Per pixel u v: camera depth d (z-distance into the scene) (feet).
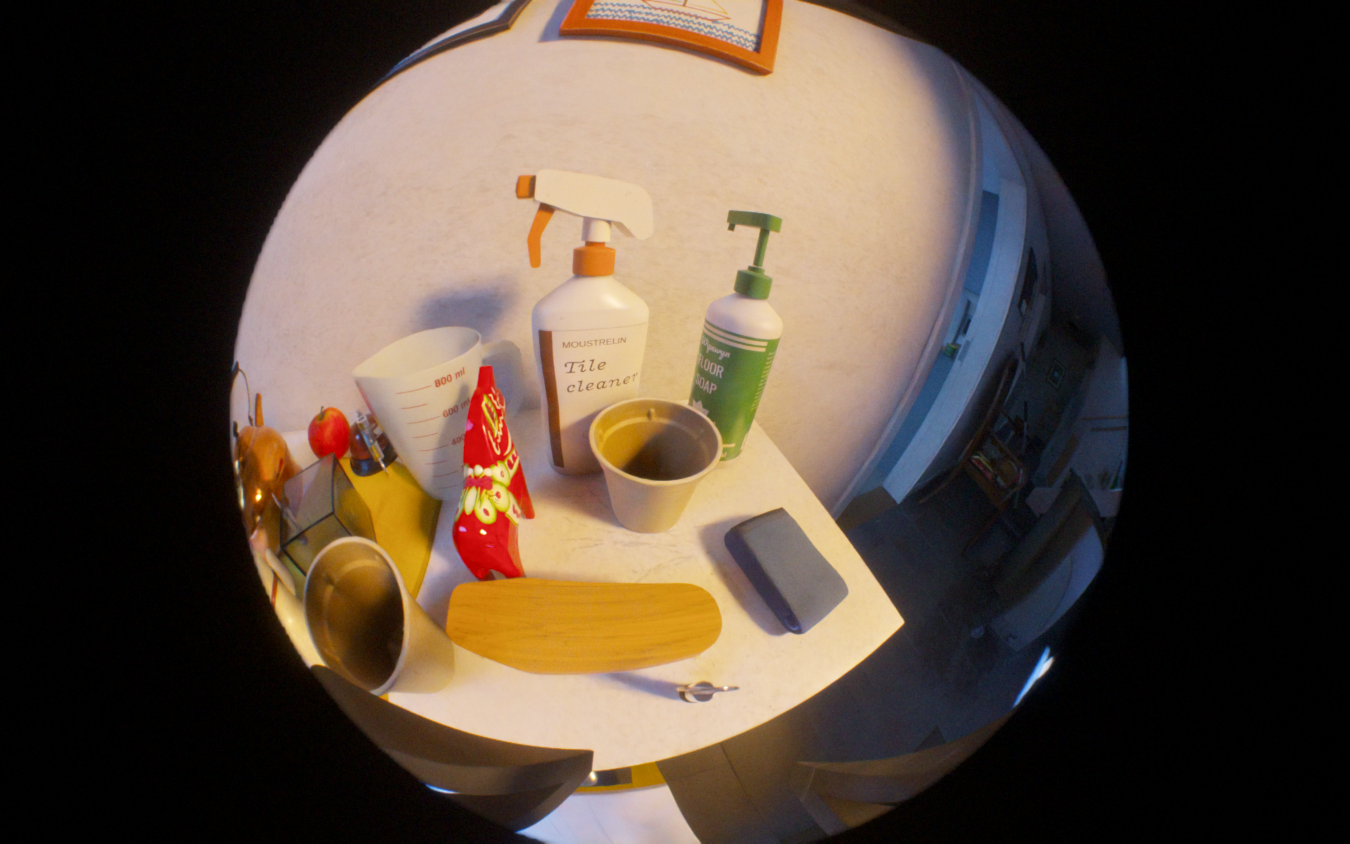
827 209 1.044
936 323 1.809
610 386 0.749
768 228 0.625
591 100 0.559
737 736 1.659
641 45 0.429
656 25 0.338
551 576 0.602
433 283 0.748
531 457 0.912
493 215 0.709
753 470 1.032
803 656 0.498
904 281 1.445
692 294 1.141
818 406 1.851
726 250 1.064
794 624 0.543
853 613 0.588
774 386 1.601
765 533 0.704
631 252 0.965
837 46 0.410
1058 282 3.182
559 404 0.717
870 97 0.638
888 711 1.589
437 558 0.536
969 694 1.194
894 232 1.201
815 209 1.034
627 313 0.660
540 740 0.270
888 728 1.367
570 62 0.419
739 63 0.530
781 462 1.089
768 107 0.693
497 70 0.334
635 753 0.291
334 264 0.458
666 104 0.634
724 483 0.961
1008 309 2.301
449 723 0.213
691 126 0.712
